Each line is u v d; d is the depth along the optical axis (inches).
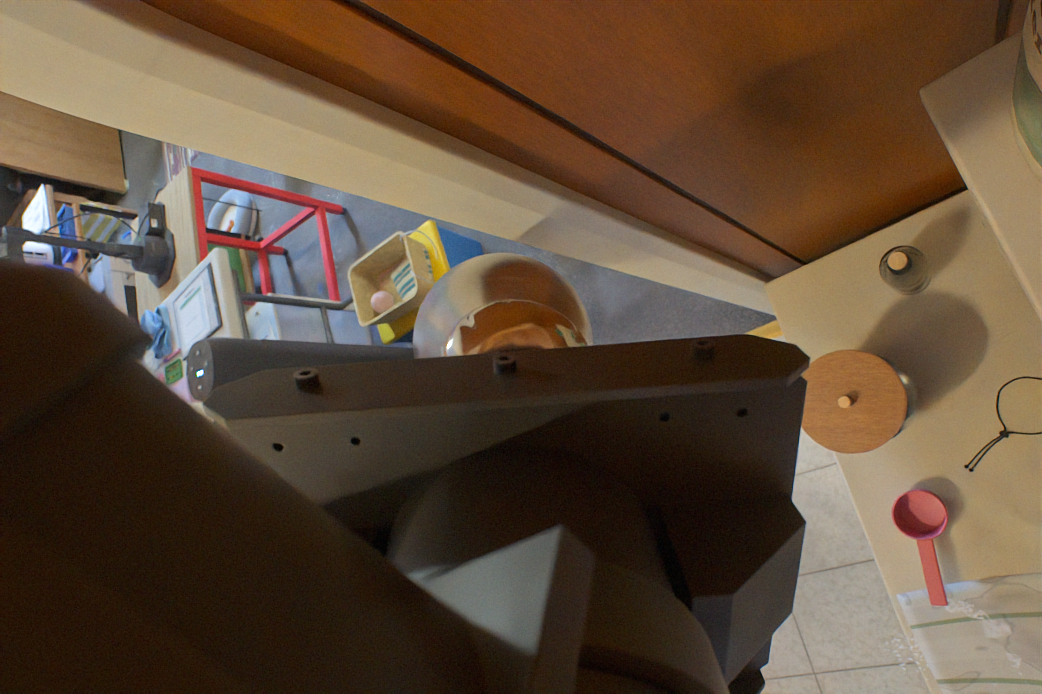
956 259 23.91
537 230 17.04
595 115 13.56
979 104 13.64
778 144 17.27
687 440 4.95
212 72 8.95
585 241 18.58
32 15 7.61
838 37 13.30
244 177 123.27
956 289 23.89
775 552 4.60
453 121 12.38
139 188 154.11
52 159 146.67
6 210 168.55
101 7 7.72
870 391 21.43
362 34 9.72
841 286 26.39
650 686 3.16
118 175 157.48
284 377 4.91
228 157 11.02
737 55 12.95
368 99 11.13
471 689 1.99
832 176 20.47
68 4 7.58
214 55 8.78
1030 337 22.53
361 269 81.57
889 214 26.02
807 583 59.84
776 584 4.79
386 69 10.57
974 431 23.43
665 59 12.44
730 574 4.43
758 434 4.95
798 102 15.43
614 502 4.62
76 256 91.79
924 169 22.21
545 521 4.10
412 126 11.86
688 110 14.41
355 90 10.82
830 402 22.19
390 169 12.47
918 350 24.62
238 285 71.88
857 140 18.41
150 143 151.09
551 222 16.65
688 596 4.37
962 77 13.84
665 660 3.20
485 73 11.60
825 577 58.89
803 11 12.17
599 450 4.96
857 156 19.51
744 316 64.12
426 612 2.15
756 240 24.34
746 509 5.06
